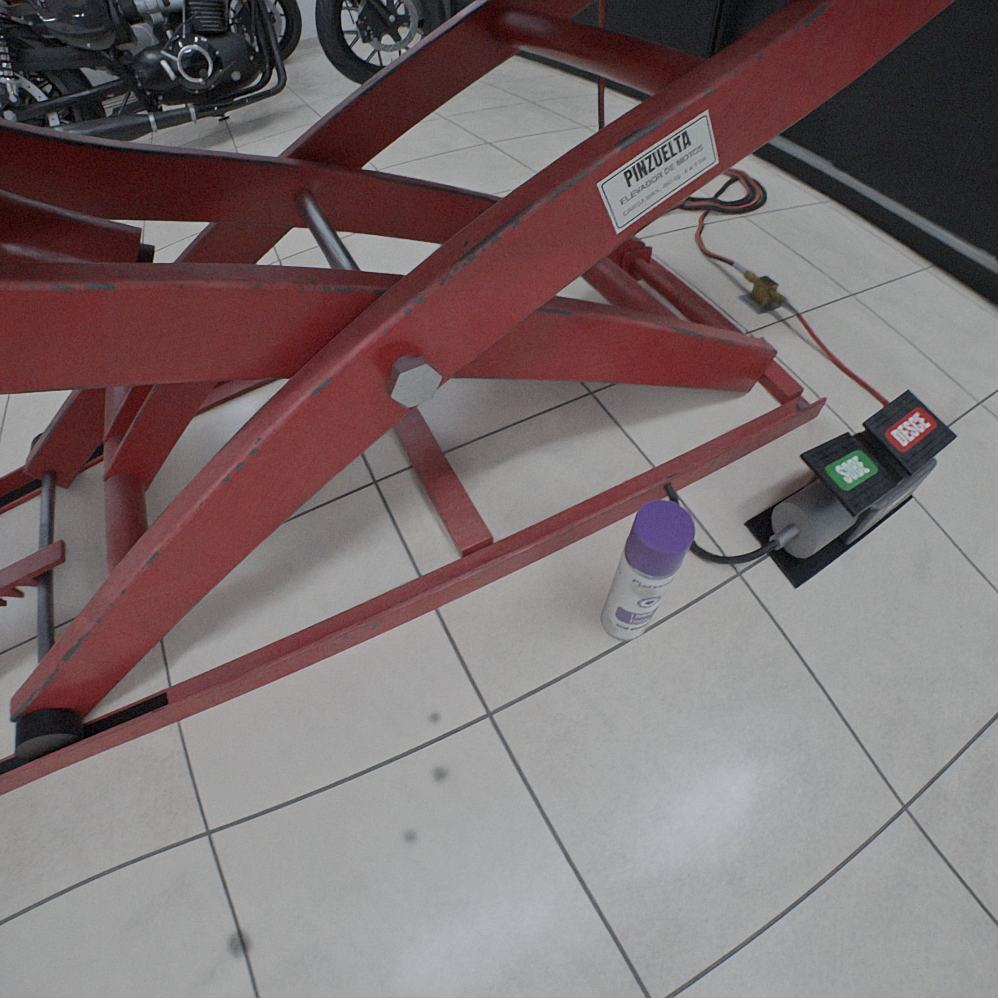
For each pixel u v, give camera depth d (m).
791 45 0.360
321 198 0.712
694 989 0.459
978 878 0.491
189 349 0.403
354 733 0.653
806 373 0.983
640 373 0.730
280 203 0.687
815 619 0.703
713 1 1.408
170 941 0.497
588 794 0.600
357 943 0.504
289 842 0.572
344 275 0.448
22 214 0.386
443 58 0.658
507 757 0.631
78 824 0.569
